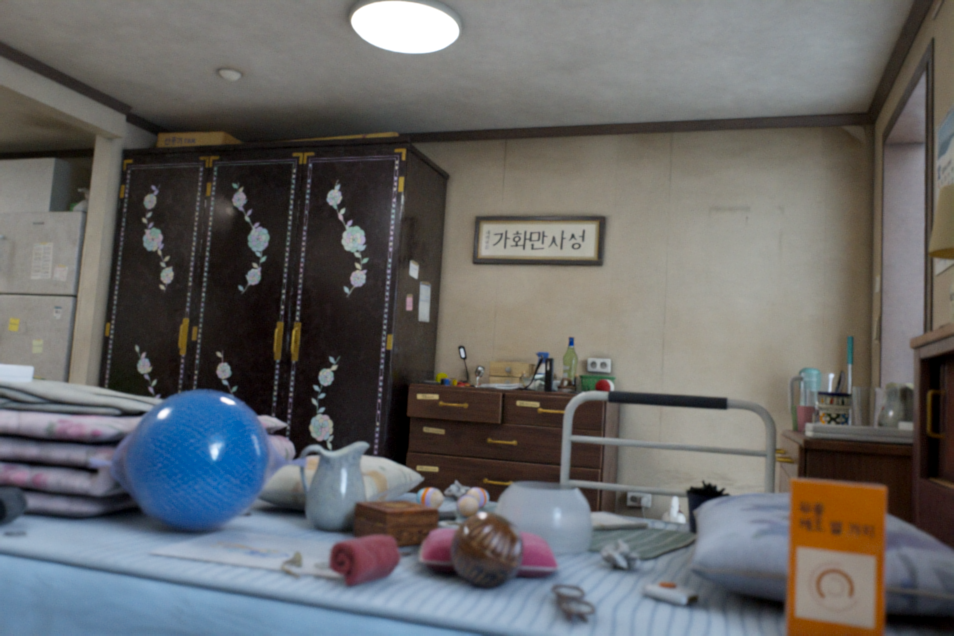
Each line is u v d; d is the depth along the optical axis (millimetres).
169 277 4474
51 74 4067
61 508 1324
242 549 1194
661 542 1481
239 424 1285
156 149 4600
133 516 1426
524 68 3697
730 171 4181
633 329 4248
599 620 942
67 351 4556
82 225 4633
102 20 3459
